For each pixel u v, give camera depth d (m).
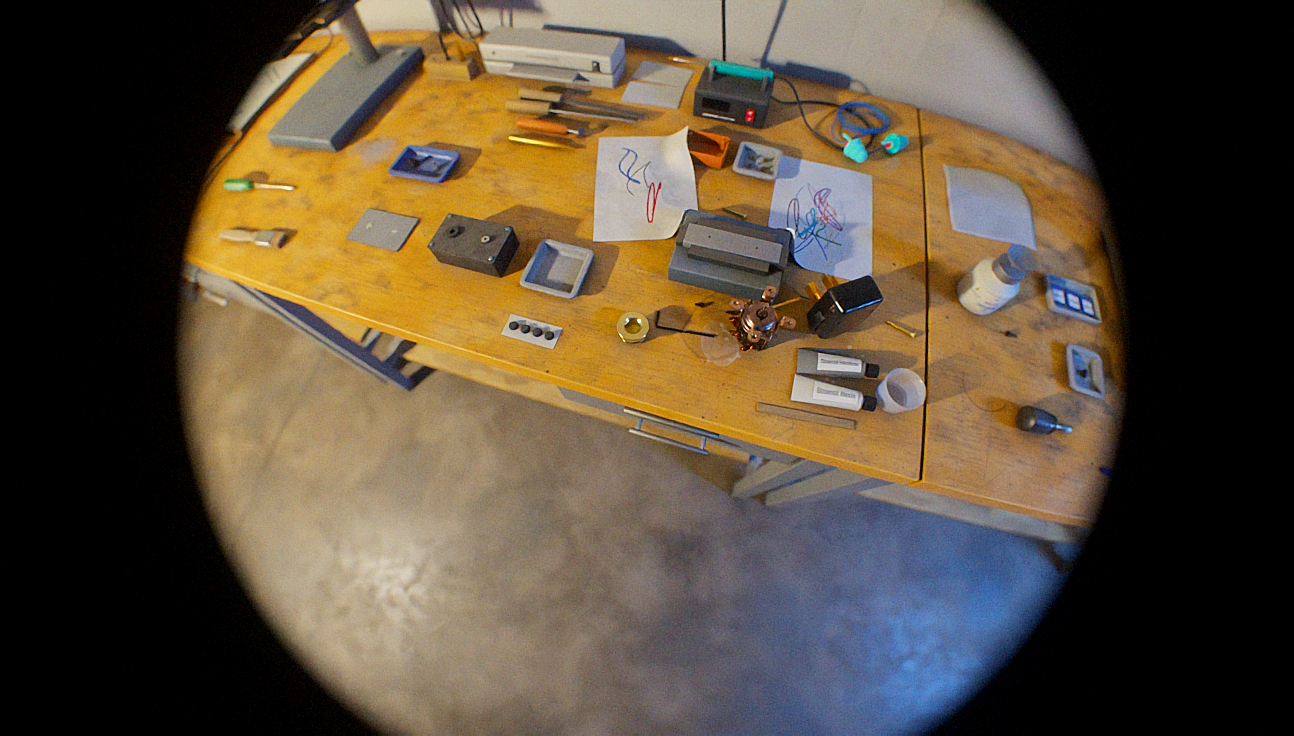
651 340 0.502
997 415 0.457
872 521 1.231
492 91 0.714
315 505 1.251
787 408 0.463
